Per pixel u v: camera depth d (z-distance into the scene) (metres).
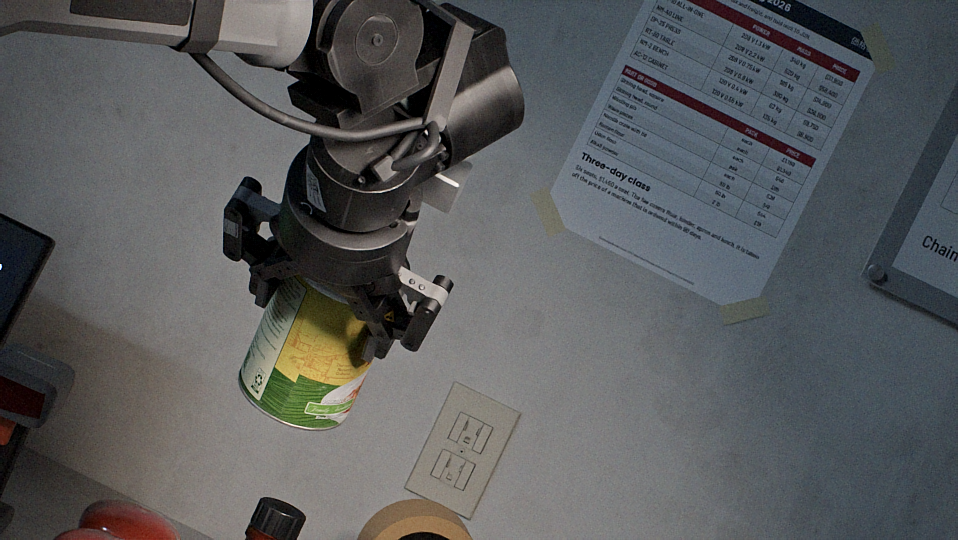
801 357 1.870
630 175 1.865
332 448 1.917
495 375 1.896
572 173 1.870
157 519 1.710
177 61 1.892
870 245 1.854
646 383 1.884
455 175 1.182
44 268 1.923
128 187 1.908
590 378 1.889
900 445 1.870
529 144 1.871
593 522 1.902
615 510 1.899
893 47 1.834
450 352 1.898
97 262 1.918
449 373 1.900
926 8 1.828
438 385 1.902
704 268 1.868
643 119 1.859
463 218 1.884
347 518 1.923
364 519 1.921
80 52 1.899
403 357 1.902
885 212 1.849
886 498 1.876
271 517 1.271
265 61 0.989
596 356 1.886
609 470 1.896
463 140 1.077
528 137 1.871
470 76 1.070
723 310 1.870
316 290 1.233
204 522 1.935
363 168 1.050
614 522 1.901
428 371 1.901
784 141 1.850
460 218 1.884
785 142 1.850
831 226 1.855
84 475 1.929
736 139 1.854
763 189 1.856
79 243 1.918
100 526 1.680
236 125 1.893
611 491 1.898
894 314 1.858
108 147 1.906
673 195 1.864
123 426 1.932
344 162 1.049
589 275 1.879
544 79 1.864
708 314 1.873
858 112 1.842
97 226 1.915
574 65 1.860
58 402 1.618
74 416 1.936
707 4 1.843
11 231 1.733
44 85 1.905
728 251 1.865
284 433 1.919
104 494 1.899
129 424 1.932
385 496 1.917
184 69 1.892
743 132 1.852
